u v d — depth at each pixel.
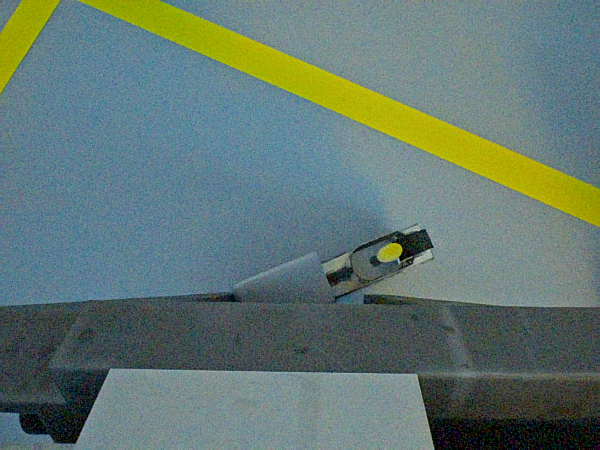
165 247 0.171
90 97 0.184
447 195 0.177
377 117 0.183
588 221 0.175
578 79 0.188
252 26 0.191
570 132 0.183
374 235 0.173
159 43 0.189
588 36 0.192
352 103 0.184
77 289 0.168
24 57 0.187
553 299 0.169
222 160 0.179
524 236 0.174
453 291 0.169
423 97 0.185
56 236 0.172
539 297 0.169
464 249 0.172
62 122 0.181
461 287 0.169
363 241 0.173
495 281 0.170
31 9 0.191
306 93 0.185
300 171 0.178
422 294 0.169
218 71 0.187
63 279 0.168
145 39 0.189
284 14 0.193
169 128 0.181
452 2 0.195
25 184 0.176
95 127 0.181
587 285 0.170
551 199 0.177
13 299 0.166
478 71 0.188
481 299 0.169
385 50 0.190
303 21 0.192
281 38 0.190
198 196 0.175
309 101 0.184
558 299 0.169
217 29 0.190
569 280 0.170
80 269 0.169
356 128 0.182
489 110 0.184
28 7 0.191
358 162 0.179
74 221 0.173
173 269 0.169
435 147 0.181
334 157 0.179
